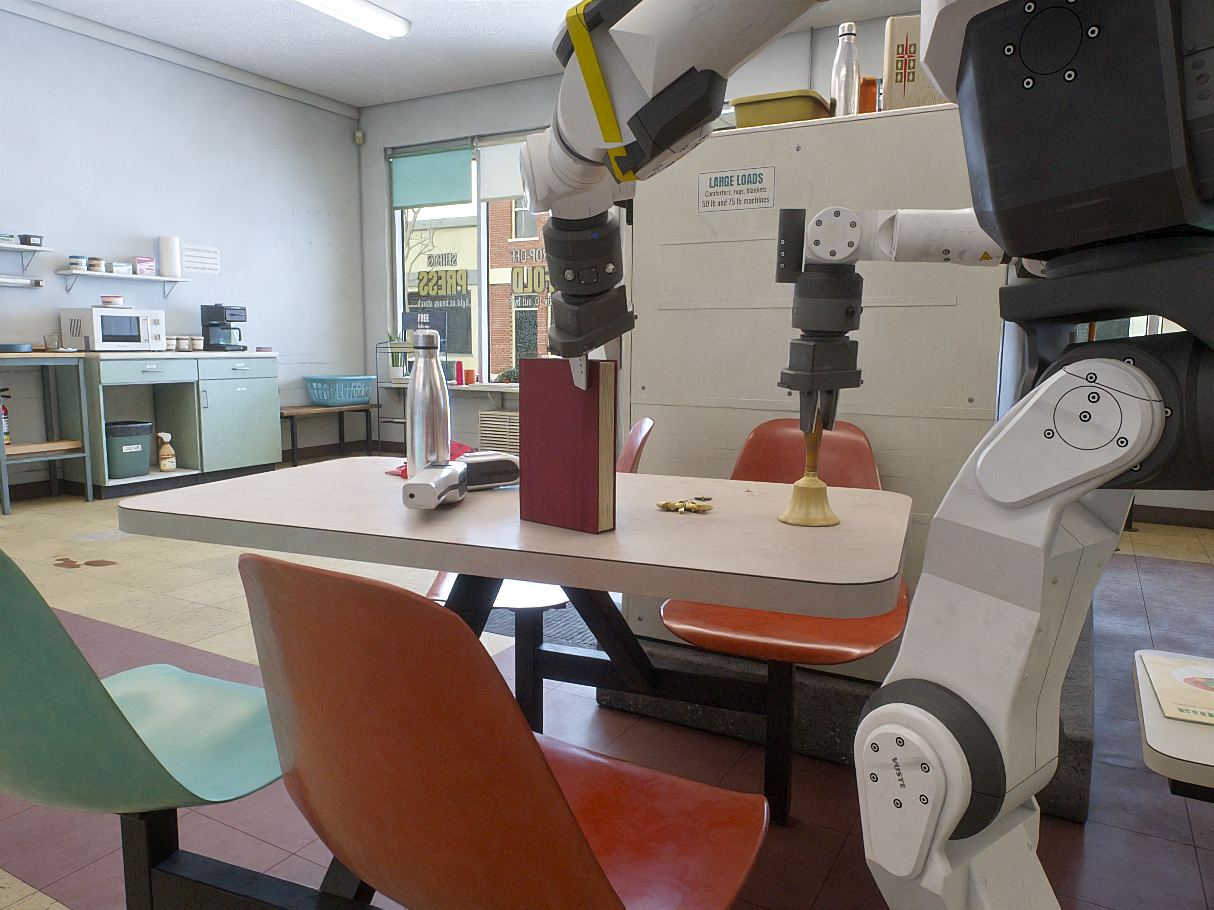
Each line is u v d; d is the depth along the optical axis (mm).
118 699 1258
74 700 873
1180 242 619
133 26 5483
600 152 696
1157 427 600
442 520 1172
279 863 1617
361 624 644
